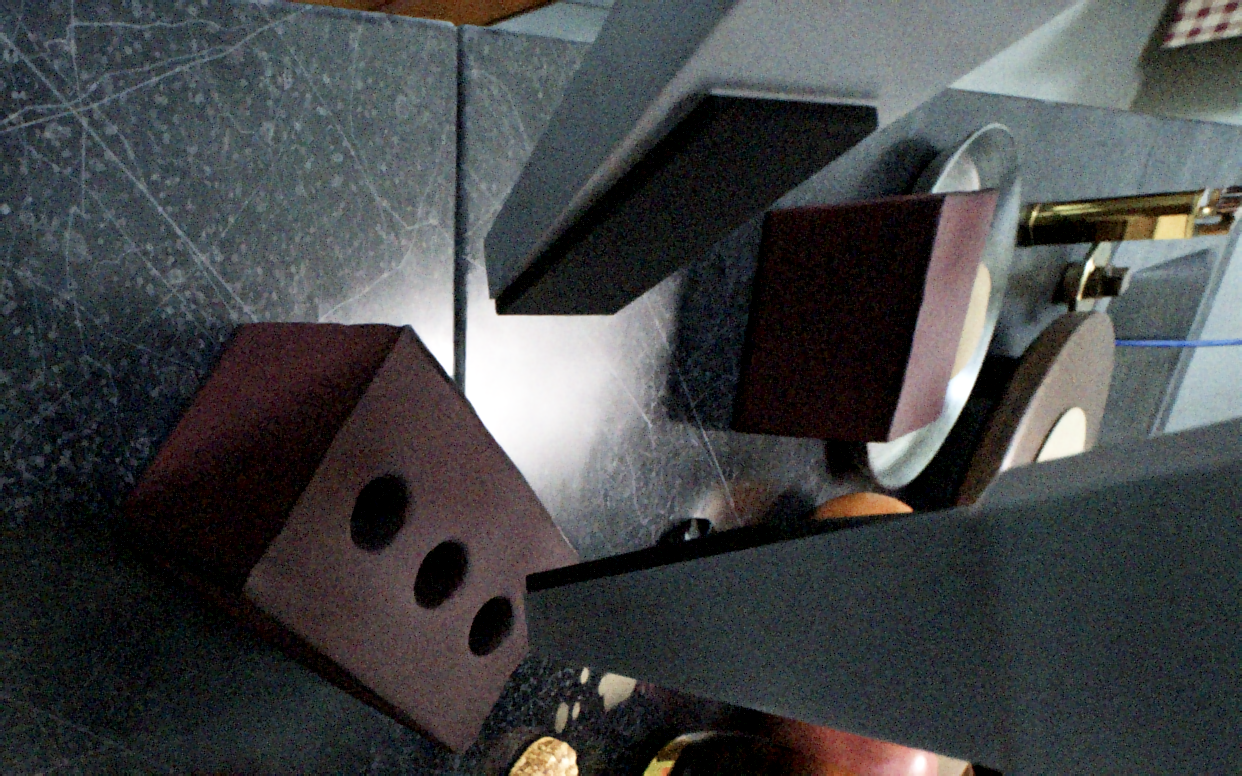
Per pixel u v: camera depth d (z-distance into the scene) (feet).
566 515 0.823
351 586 0.430
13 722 0.511
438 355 0.644
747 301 0.919
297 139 0.512
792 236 0.870
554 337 0.727
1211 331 3.127
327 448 0.390
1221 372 3.139
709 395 0.929
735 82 0.179
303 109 0.508
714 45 0.166
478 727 0.547
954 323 0.874
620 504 0.881
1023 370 1.438
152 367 0.497
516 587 0.522
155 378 0.501
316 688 0.673
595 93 0.205
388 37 0.530
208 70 0.464
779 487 1.126
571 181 0.220
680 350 0.862
